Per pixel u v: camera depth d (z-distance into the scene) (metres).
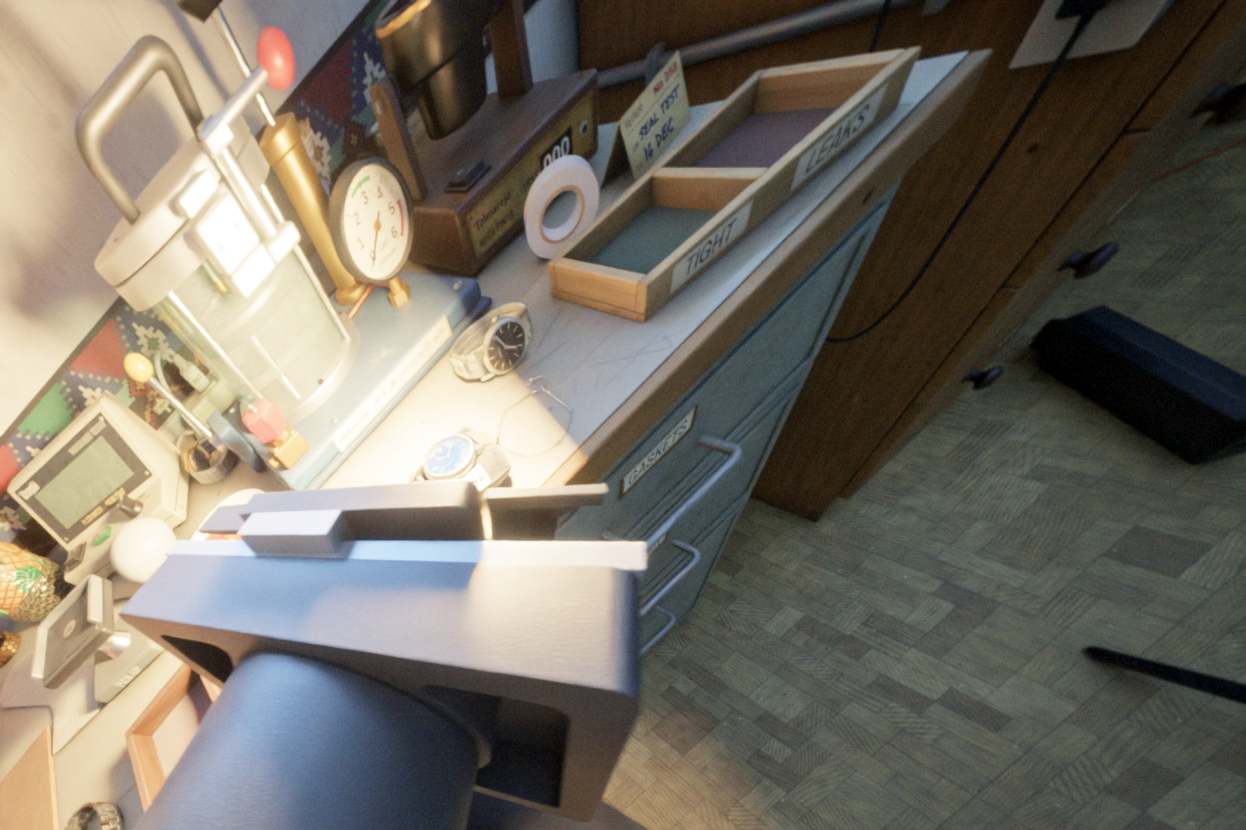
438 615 0.053
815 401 0.713
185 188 0.242
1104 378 0.731
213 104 0.445
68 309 0.477
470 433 0.261
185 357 0.567
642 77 0.571
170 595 0.079
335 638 0.057
